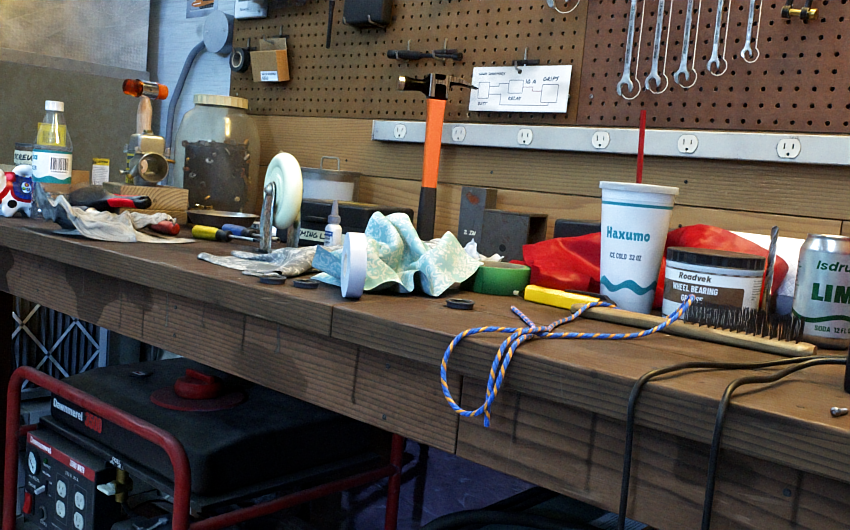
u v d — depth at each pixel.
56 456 1.595
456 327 0.846
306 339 0.981
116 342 2.432
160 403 1.513
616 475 0.721
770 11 1.302
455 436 0.838
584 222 1.286
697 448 0.673
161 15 2.457
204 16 2.318
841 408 0.642
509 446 0.794
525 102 1.579
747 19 1.326
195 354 1.129
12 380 1.637
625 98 1.466
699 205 1.383
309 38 2.000
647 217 1.024
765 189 1.313
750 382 0.660
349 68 1.914
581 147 1.494
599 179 1.503
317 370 0.970
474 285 1.119
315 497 1.483
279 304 0.978
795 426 0.602
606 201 1.051
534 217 1.493
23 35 2.146
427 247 1.166
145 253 1.230
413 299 1.010
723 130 1.355
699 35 1.377
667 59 1.414
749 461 0.646
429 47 1.757
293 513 1.788
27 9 2.146
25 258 1.458
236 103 1.960
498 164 1.648
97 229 1.341
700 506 0.673
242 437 1.399
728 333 0.876
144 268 1.167
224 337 1.086
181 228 1.693
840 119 1.239
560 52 1.550
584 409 0.740
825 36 1.251
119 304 1.255
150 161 1.805
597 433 0.732
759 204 1.320
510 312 0.974
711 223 1.371
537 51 1.583
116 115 2.342
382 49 1.845
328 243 1.396
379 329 0.873
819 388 0.706
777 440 0.611
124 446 1.487
